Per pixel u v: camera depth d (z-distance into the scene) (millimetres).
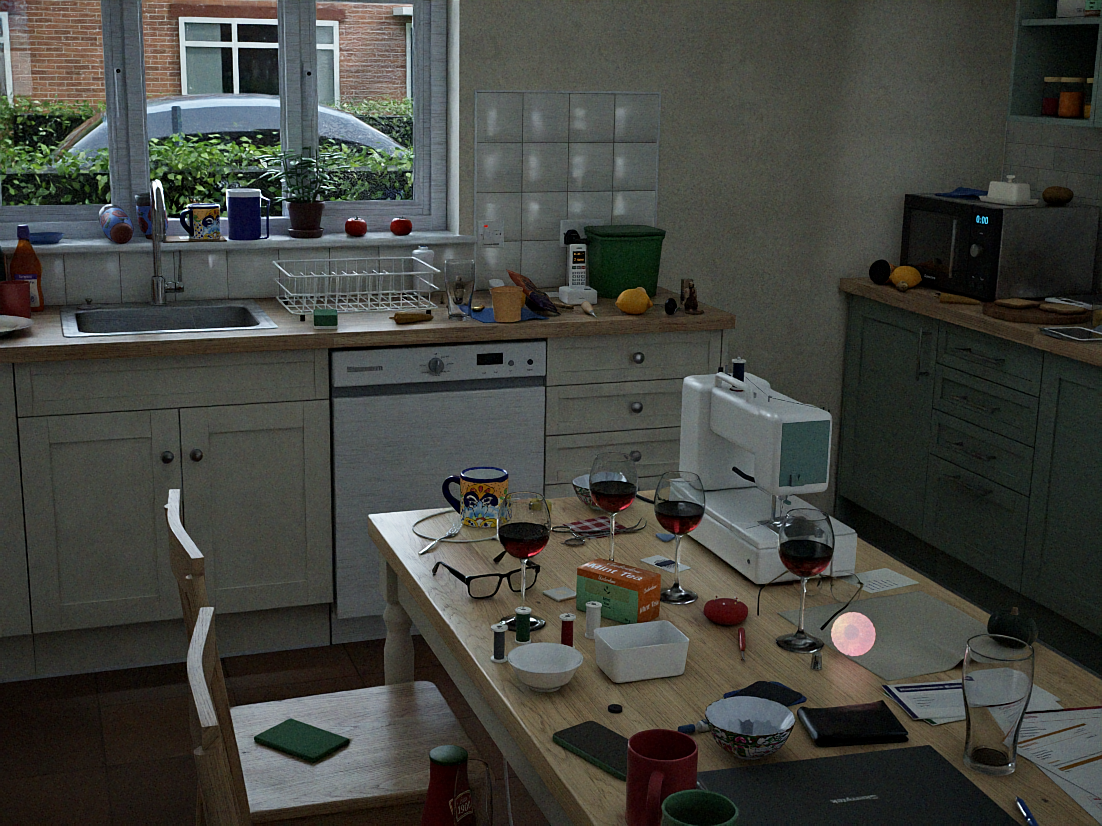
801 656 2177
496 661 2132
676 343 4172
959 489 4424
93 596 3781
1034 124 4856
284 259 4292
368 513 3953
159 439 3736
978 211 4442
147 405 3706
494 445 4030
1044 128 4810
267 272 4284
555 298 4389
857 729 1904
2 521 3653
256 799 2324
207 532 3834
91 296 4135
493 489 2730
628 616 2282
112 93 4173
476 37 4336
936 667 2143
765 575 2450
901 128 4883
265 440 3837
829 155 4817
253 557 3900
